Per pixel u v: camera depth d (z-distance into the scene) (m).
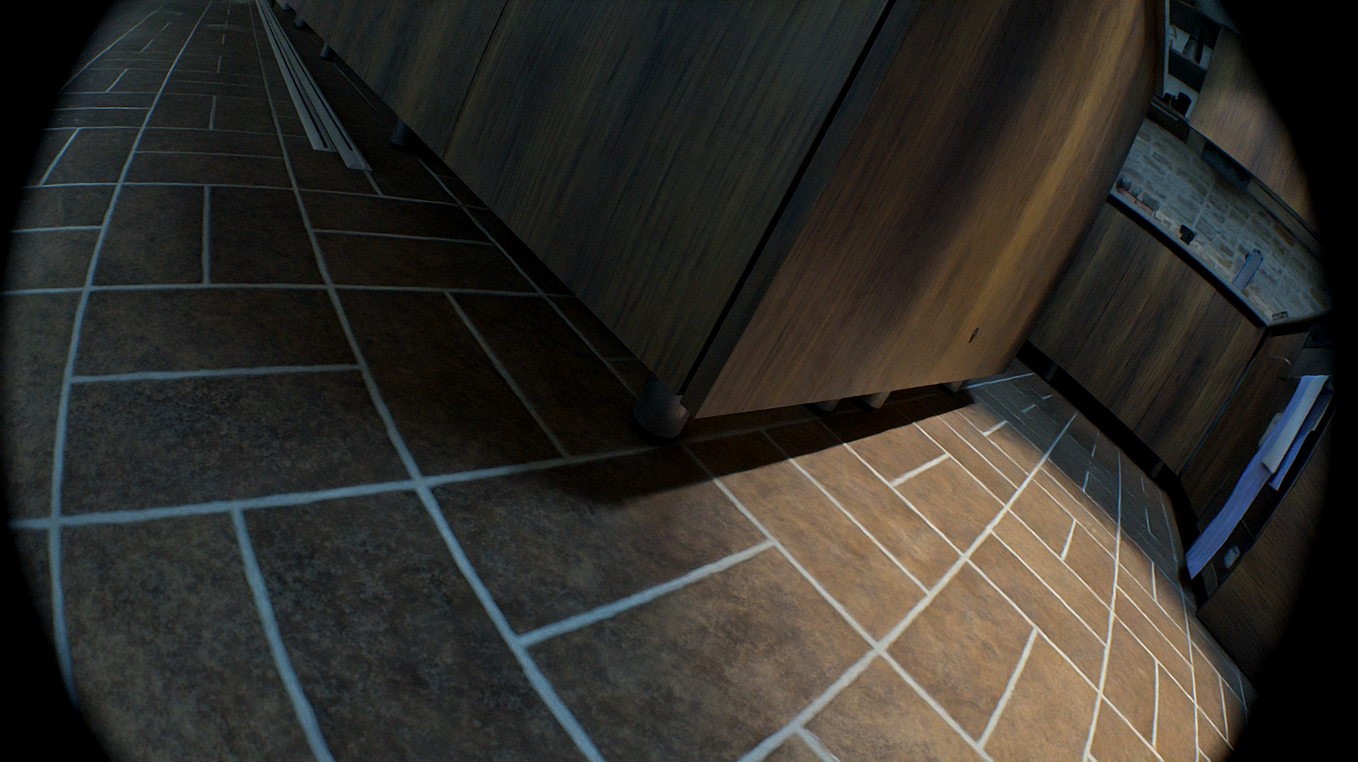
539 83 0.531
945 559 0.621
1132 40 0.586
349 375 0.442
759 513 0.544
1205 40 1.728
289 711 0.216
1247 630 0.768
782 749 0.329
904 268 0.492
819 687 0.388
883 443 0.818
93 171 0.457
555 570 0.384
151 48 0.984
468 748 0.251
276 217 0.587
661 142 0.429
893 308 0.530
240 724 0.194
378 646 0.275
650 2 0.430
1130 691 0.532
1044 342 2.246
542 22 0.529
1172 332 1.821
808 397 0.527
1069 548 0.830
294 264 0.529
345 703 0.237
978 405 1.283
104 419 0.267
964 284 0.632
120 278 0.369
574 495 0.456
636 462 0.528
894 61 0.305
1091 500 1.143
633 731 0.303
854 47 0.319
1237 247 1.889
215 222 0.516
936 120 0.375
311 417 0.385
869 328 0.521
